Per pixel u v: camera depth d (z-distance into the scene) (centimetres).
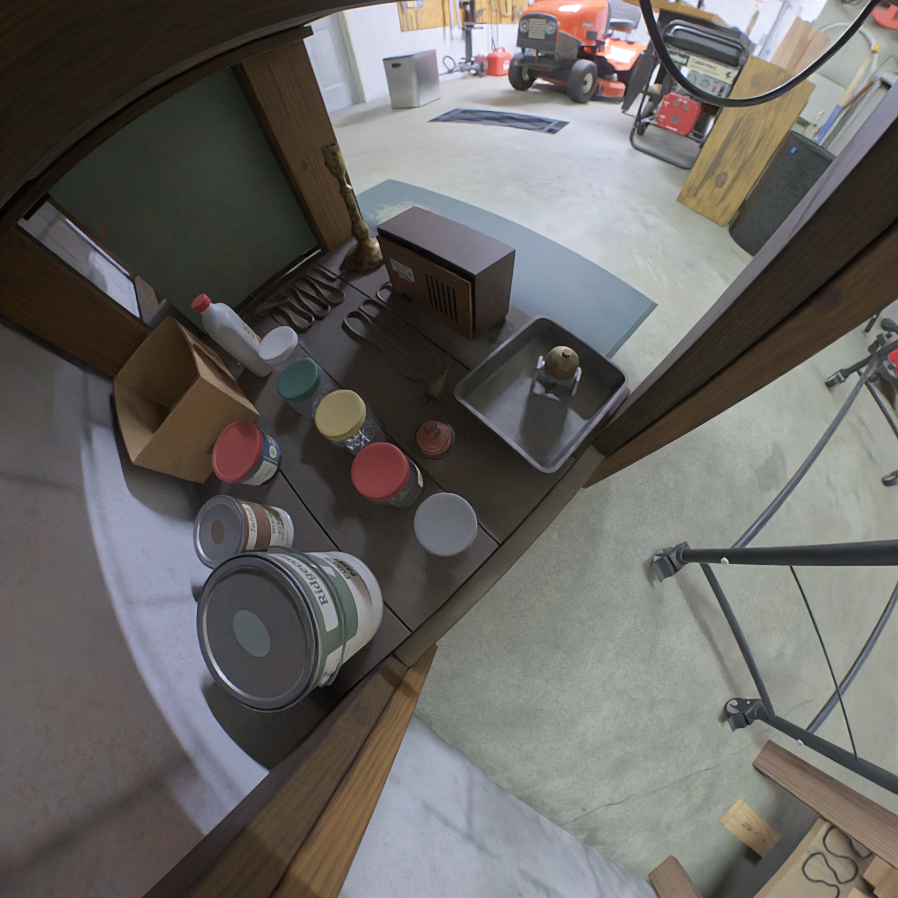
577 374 43.4
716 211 88.8
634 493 62.3
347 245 64.2
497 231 89.4
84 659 14.1
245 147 35.3
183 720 18.6
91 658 14.7
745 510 58.6
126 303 68.7
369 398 49.9
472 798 38.0
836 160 7.0
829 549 20.2
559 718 50.0
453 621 41.0
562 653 54.1
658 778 42.6
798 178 48.7
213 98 24.1
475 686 53.4
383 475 33.1
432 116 146.6
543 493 43.4
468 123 135.6
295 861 8.3
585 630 55.1
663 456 64.2
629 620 54.7
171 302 47.3
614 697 50.2
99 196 22.5
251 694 20.8
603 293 78.3
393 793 29.8
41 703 8.5
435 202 98.3
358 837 11.9
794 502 57.4
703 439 64.6
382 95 187.7
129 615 21.6
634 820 39.6
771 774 33.2
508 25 164.9
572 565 59.1
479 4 132.4
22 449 17.7
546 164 109.1
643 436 35.4
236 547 31.4
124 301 67.9
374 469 33.3
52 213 40.4
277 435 49.3
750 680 46.5
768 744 39.6
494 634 56.3
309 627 22.2
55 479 21.1
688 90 10.1
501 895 20.5
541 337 51.0
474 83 190.7
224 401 41.6
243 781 18.1
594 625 55.2
